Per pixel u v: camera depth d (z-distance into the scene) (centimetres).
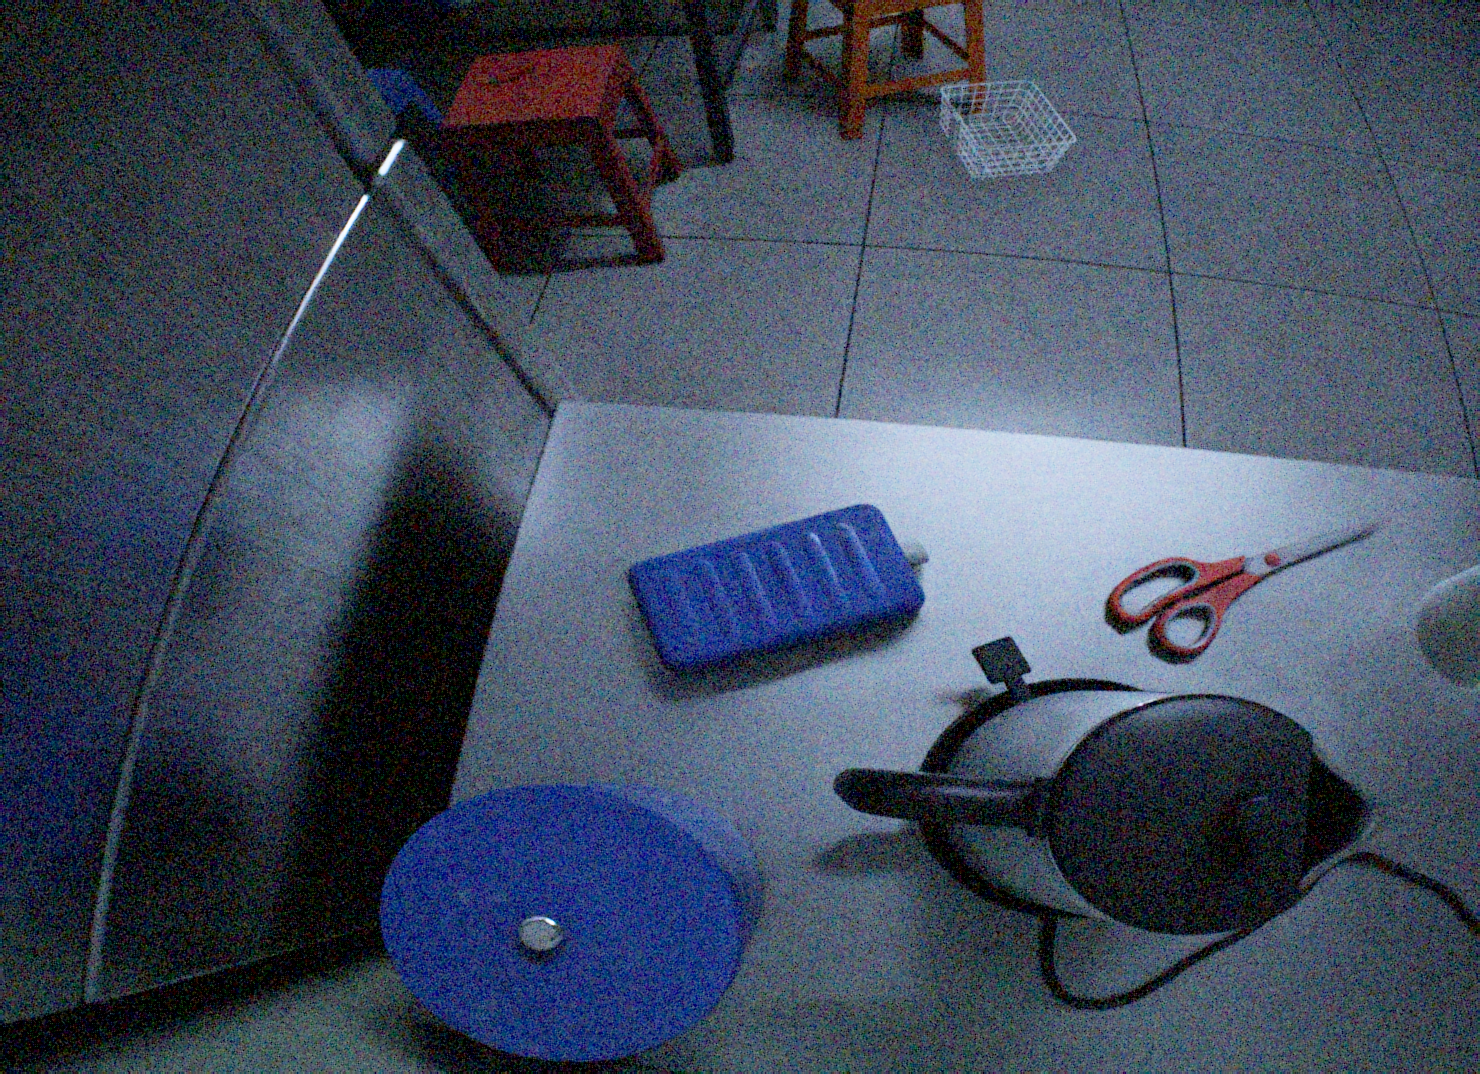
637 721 54.4
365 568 51.4
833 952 47.9
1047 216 173.3
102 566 30.7
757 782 52.4
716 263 172.5
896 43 200.9
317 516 45.8
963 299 165.5
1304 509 57.2
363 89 40.8
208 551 37.2
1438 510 56.4
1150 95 189.0
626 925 36.5
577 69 138.7
